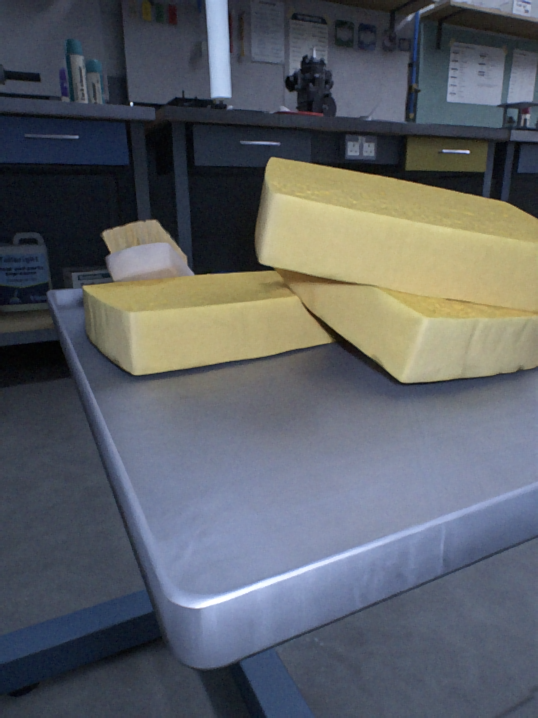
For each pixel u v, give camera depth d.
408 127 2.032
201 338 0.310
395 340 0.266
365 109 2.671
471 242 0.260
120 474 0.159
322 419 0.244
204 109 1.672
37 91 2.020
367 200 0.279
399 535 0.129
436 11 2.603
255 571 0.144
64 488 1.129
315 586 0.120
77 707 0.638
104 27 2.093
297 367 0.321
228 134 1.745
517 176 2.607
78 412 1.541
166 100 2.236
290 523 0.165
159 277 0.408
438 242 0.259
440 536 0.136
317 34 2.454
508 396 0.270
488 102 3.009
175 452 0.213
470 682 0.665
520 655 0.704
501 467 0.199
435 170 2.167
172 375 0.308
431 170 2.158
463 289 0.273
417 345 0.256
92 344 0.378
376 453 0.211
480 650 0.713
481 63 2.914
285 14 2.365
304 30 2.421
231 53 2.304
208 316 0.309
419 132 2.061
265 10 2.317
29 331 1.698
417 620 0.765
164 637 0.118
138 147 1.695
